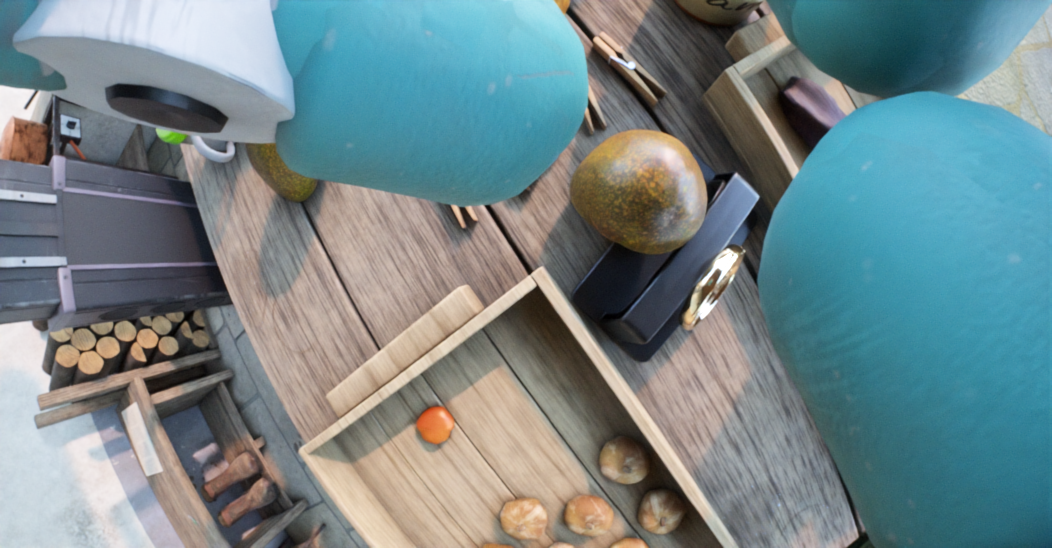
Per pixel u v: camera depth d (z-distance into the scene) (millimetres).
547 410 243
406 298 267
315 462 241
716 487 230
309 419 288
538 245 250
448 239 260
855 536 205
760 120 180
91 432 738
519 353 245
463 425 254
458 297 225
